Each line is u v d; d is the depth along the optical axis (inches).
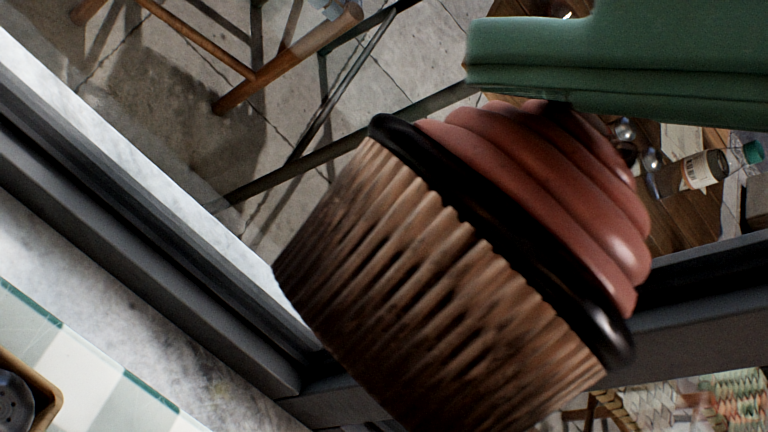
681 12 3.65
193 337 29.74
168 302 28.24
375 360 4.57
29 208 26.52
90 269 27.72
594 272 4.71
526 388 4.76
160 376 28.55
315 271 4.90
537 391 4.78
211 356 30.35
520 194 4.63
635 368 21.72
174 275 27.93
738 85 3.48
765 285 18.63
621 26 3.88
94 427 16.80
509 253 4.40
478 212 4.43
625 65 3.88
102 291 27.82
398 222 4.70
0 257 25.52
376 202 4.78
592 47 4.01
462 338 4.51
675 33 3.67
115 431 17.11
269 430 31.33
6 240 25.81
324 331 4.69
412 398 4.59
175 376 28.99
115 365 17.58
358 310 4.62
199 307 28.32
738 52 3.45
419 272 4.53
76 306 26.97
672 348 20.50
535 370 4.66
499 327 4.49
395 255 4.65
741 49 3.44
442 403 4.61
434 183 4.60
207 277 28.37
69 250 27.34
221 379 30.38
